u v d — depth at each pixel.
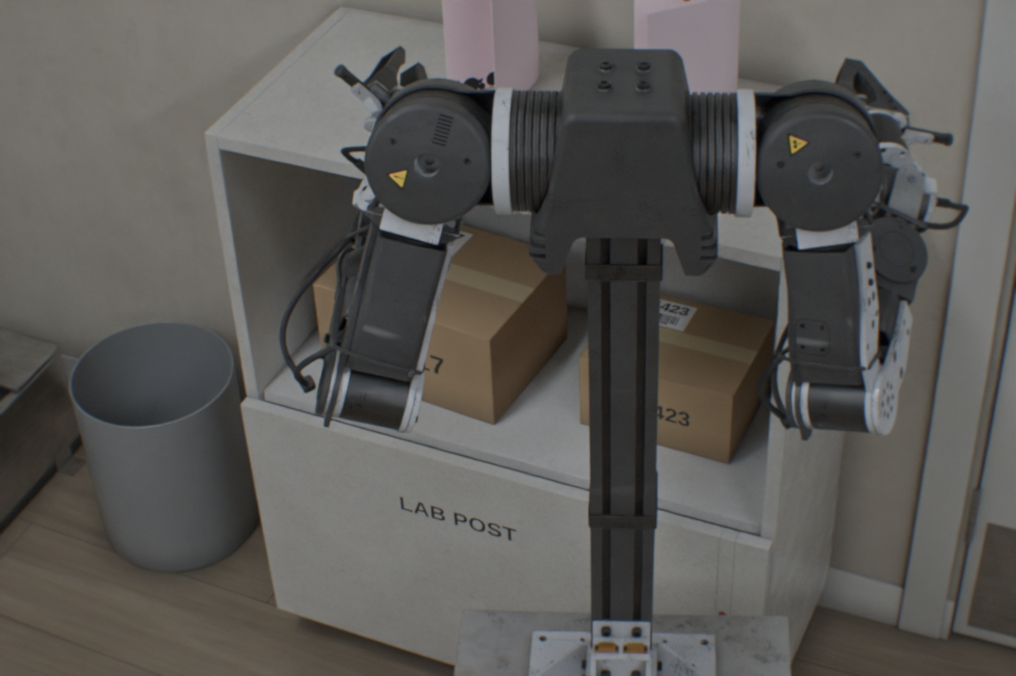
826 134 1.343
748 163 1.355
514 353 2.224
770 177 1.362
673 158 1.348
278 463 2.332
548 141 1.371
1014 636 2.464
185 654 2.552
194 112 2.527
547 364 2.326
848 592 2.537
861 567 2.505
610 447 1.582
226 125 2.071
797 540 2.209
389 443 2.222
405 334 1.449
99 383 2.695
